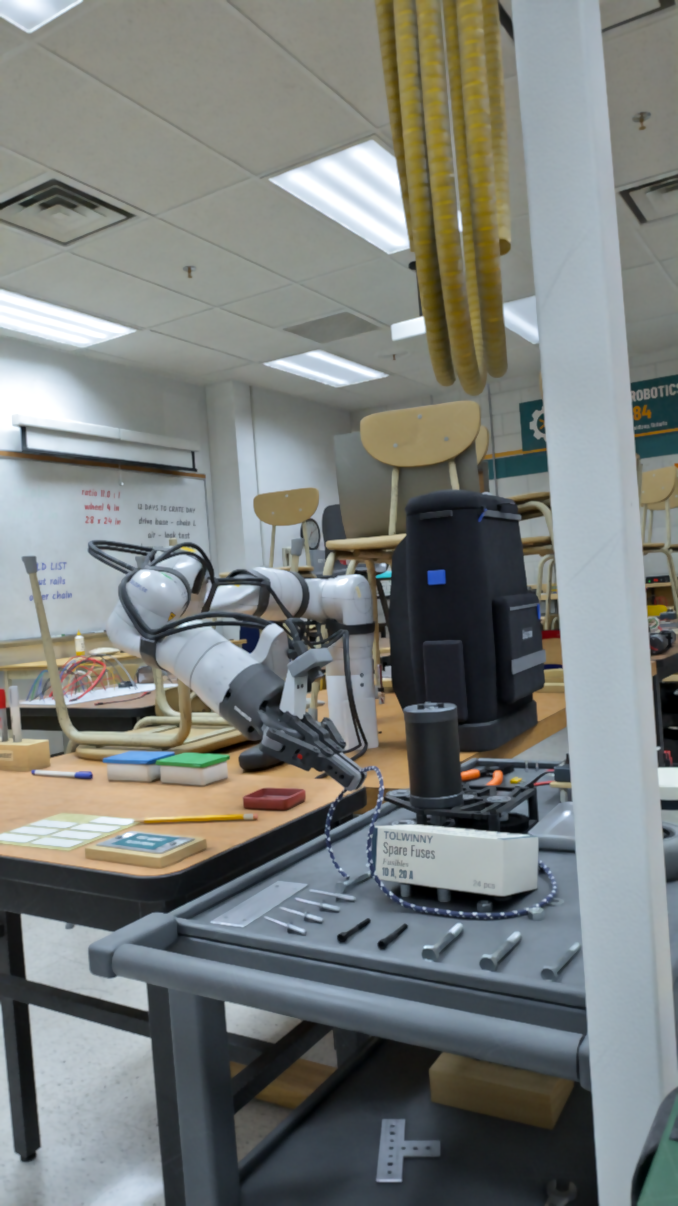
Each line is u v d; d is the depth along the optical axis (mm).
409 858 836
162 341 6143
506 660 1560
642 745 291
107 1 2645
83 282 4926
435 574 1554
